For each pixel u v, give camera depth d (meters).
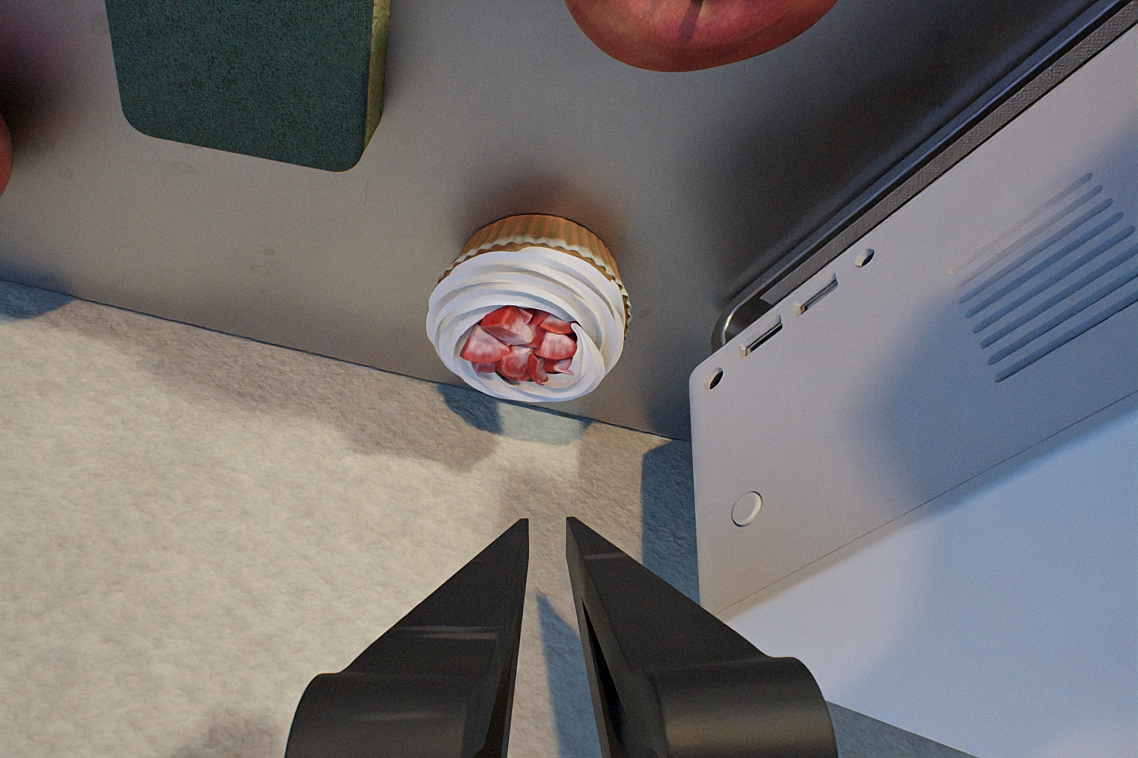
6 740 0.229
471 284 0.278
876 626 0.190
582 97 0.272
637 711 0.116
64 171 0.300
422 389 0.367
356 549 0.302
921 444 0.173
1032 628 0.188
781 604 0.186
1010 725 0.223
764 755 0.101
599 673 0.148
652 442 0.385
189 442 0.313
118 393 0.320
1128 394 0.142
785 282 0.309
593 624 0.148
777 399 0.221
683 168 0.288
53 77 0.275
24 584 0.260
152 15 0.227
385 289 0.332
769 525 0.198
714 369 0.255
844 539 0.177
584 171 0.291
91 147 0.293
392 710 0.102
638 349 0.348
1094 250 0.163
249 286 0.334
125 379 0.325
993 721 0.222
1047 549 0.167
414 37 0.260
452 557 0.311
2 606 0.253
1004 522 0.161
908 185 0.279
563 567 0.323
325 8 0.224
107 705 0.243
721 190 0.293
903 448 0.176
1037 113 0.196
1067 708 0.214
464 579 0.146
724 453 0.228
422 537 0.314
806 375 0.216
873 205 0.285
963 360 0.175
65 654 0.249
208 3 0.225
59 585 0.263
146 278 0.333
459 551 0.314
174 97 0.244
